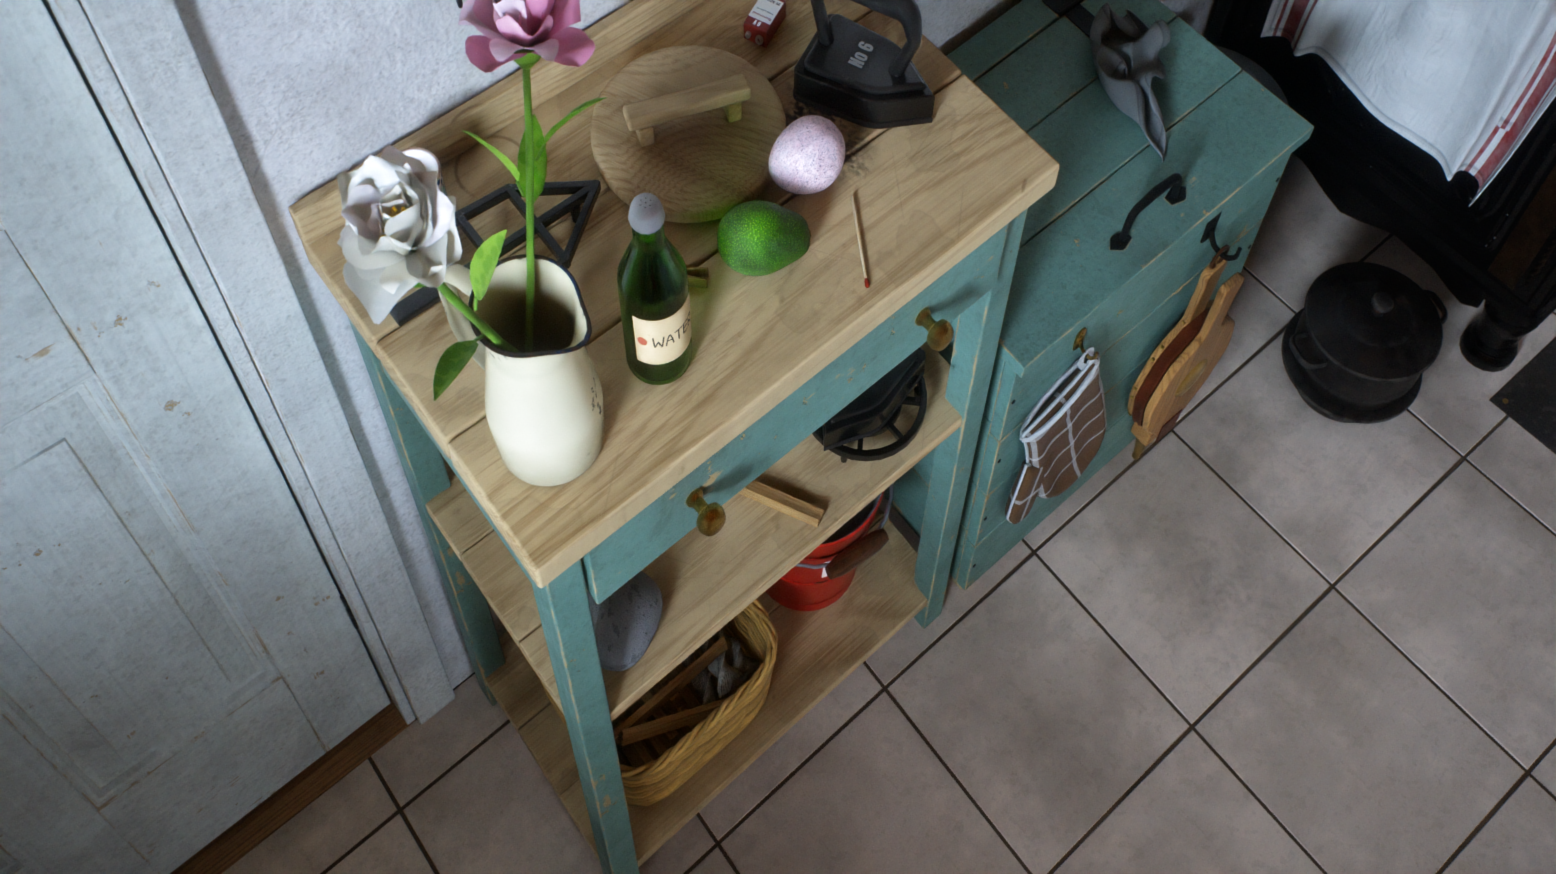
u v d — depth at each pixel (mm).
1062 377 1637
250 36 1074
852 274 1204
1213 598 1964
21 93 1023
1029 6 1782
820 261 1210
